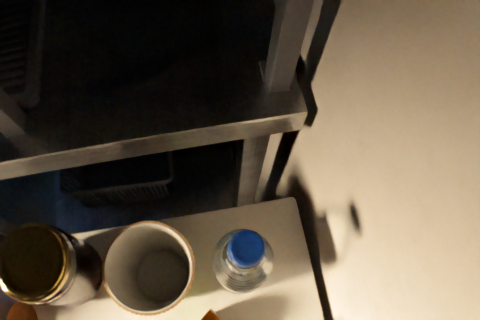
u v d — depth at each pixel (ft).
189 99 1.413
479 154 0.609
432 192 0.773
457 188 0.685
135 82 1.431
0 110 1.164
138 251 1.600
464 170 0.657
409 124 0.824
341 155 1.280
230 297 1.665
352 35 1.028
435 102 0.713
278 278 1.703
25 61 1.374
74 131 1.349
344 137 1.226
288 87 1.415
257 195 3.582
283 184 2.317
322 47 1.276
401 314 0.989
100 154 1.398
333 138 1.330
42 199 4.228
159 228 1.437
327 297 1.721
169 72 1.452
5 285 1.200
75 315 1.600
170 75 1.447
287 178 2.179
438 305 0.797
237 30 1.537
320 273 1.784
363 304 1.272
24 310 1.577
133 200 3.547
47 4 1.563
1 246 1.248
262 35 1.533
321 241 1.686
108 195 3.271
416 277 0.886
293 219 1.803
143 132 1.358
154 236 1.536
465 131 0.637
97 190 3.084
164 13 1.557
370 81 0.976
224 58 1.485
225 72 1.462
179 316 1.625
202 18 1.554
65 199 3.579
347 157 1.229
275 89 1.411
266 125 1.450
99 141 1.339
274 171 2.539
